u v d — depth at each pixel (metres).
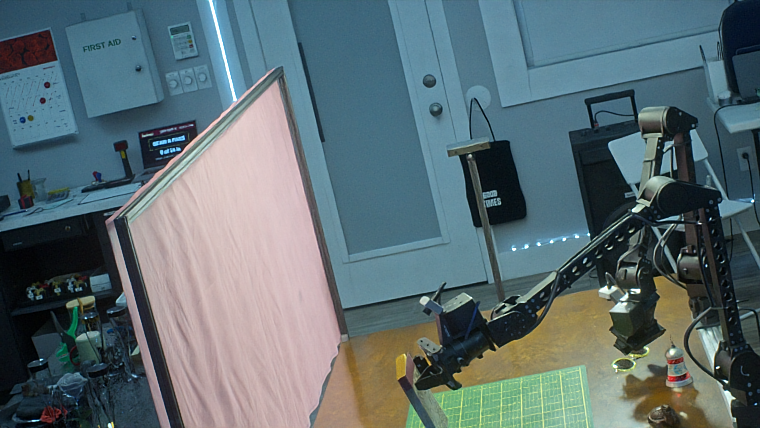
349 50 7.377
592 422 3.464
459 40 7.303
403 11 7.292
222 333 3.199
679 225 6.090
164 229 2.918
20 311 7.183
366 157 7.491
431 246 7.547
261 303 3.634
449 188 7.473
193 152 3.143
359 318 7.467
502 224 7.493
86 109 7.368
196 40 7.403
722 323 3.071
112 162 7.576
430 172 7.451
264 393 3.474
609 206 6.698
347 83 7.414
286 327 3.899
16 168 7.623
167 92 7.473
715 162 7.339
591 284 7.134
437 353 2.890
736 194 7.367
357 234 7.582
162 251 2.880
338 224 7.546
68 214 7.007
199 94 7.463
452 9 7.272
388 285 7.610
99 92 7.344
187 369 2.900
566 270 2.965
